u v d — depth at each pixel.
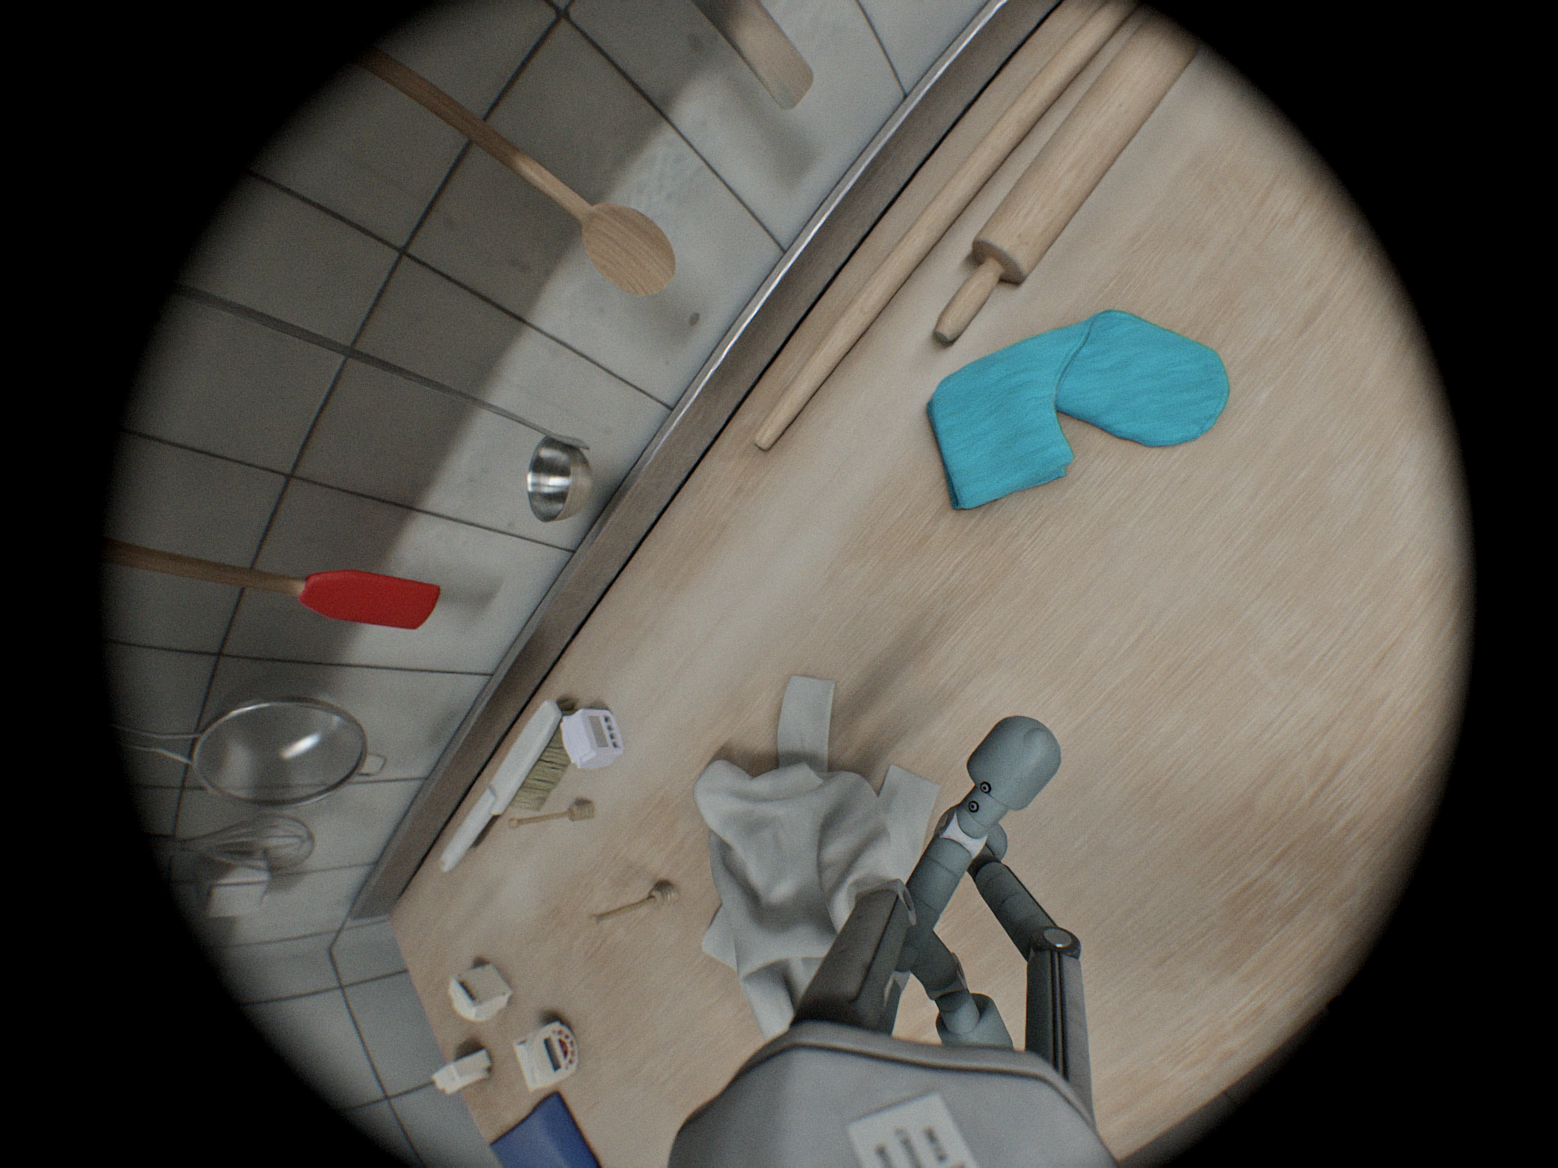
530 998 0.692
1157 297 0.455
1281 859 0.357
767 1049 0.097
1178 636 0.415
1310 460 0.384
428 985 0.808
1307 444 0.386
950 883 0.183
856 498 0.570
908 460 0.548
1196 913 0.378
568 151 0.416
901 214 0.595
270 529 0.453
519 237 0.437
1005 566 0.488
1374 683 0.345
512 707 0.762
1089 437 0.469
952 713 0.491
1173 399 0.432
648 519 0.695
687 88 0.433
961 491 0.486
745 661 0.605
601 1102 0.612
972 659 0.490
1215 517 0.413
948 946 0.461
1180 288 0.446
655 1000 0.596
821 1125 0.080
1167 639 0.419
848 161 0.567
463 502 0.558
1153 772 0.409
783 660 0.583
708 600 0.643
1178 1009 0.371
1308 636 0.371
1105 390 0.458
